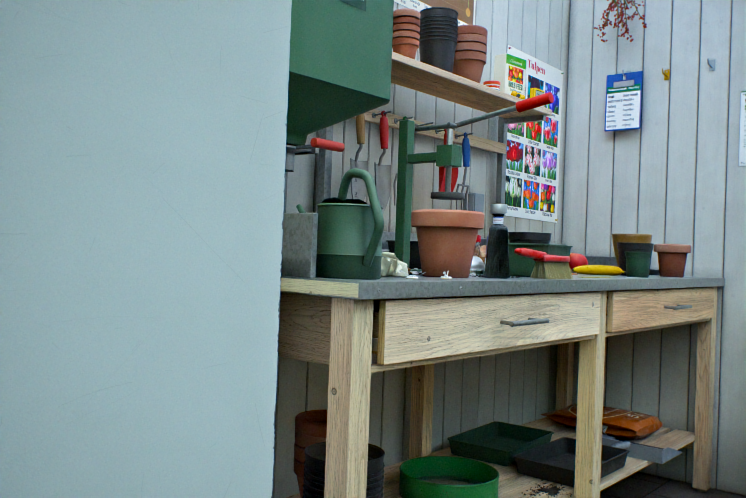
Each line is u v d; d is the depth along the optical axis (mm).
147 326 281
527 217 3182
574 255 2775
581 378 2117
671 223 3109
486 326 1618
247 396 319
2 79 239
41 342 250
